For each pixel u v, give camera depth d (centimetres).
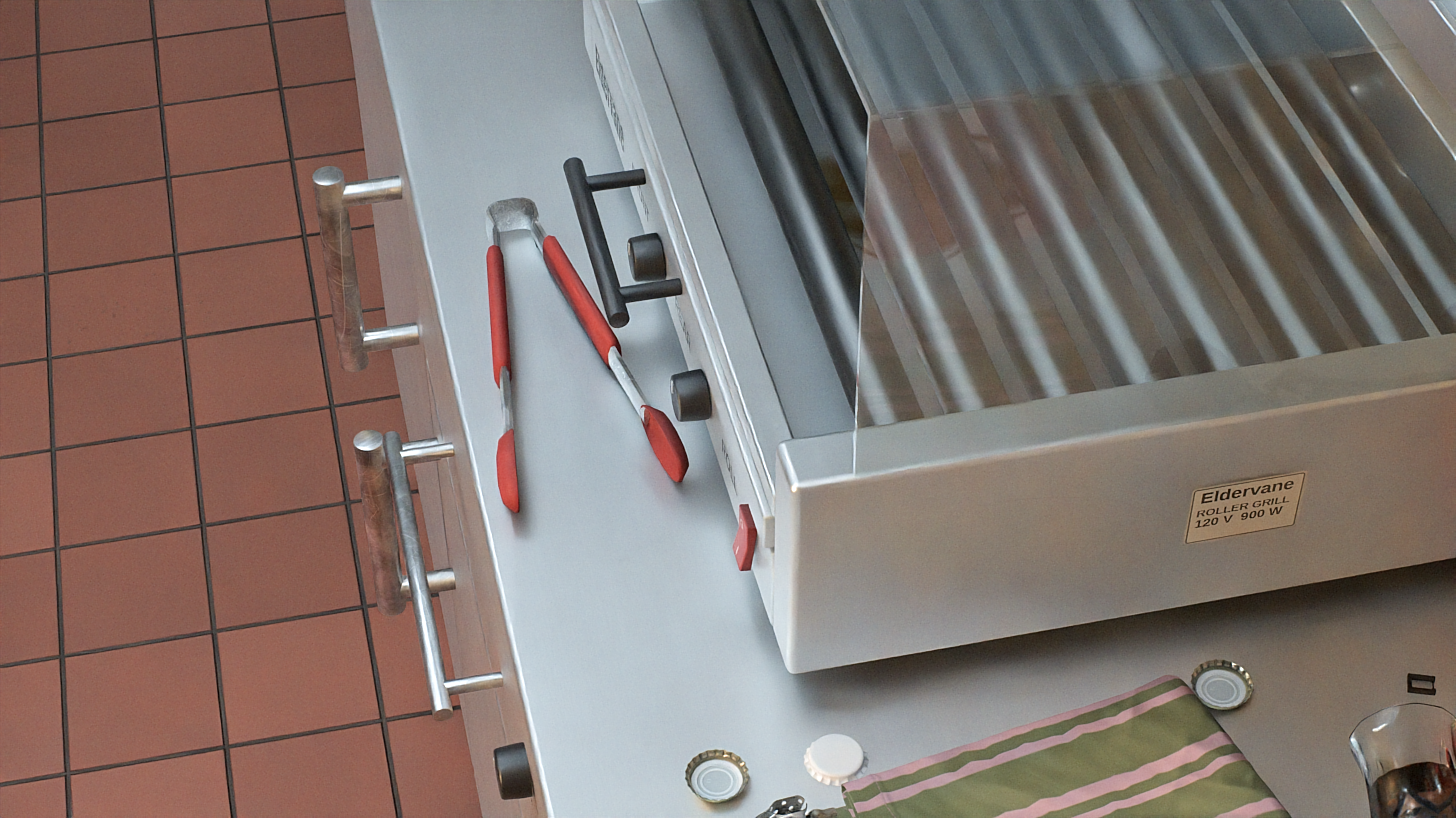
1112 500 120.1
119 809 233.4
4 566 256.5
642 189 147.5
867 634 123.0
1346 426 120.1
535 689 126.4
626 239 152.5
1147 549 123.2
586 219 139.3
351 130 310.3
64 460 267.9
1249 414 118.2
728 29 144.0
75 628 250.1
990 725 124.3
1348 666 126.7
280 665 246.2
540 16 170.2
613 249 151.8
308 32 326.1
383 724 240.6
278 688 244.1
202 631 249.6
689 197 136.9
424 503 231.0
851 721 124.6
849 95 138.9
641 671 127.2
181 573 255.5
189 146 308.4
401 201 180.1
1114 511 120.7
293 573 255.3
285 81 318.2
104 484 265.1
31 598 253.2
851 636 122.8
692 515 135.2
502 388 139.7
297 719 241.2
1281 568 126.5
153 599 252.9
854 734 124.0
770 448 122.4
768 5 156.9
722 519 135.0
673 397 135.3
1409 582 130.9
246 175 304.0
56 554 257.7
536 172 157.5
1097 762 121.4
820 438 117.2
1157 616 129.4
